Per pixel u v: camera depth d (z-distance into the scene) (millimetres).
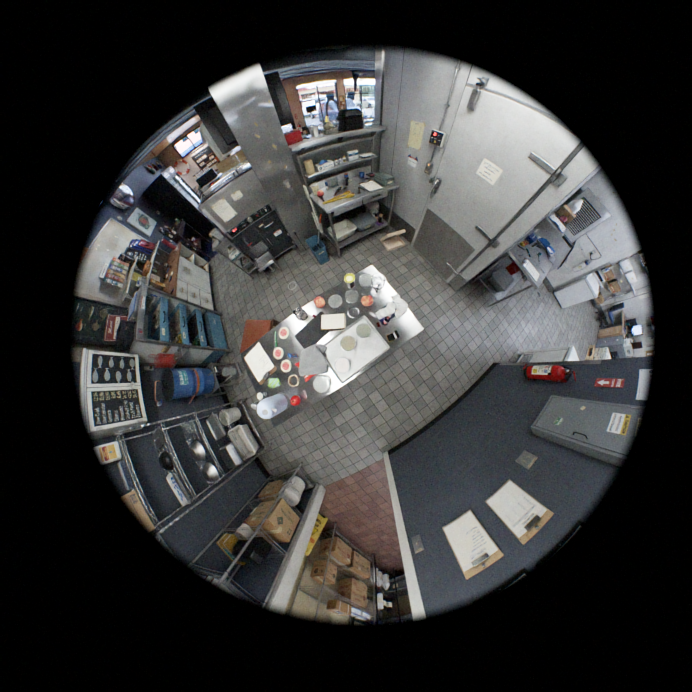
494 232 953
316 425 1699
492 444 785
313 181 1311
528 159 337
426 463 1065
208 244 2594
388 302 1061
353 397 1759
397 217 2003
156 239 1216
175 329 1240
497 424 908
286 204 1381
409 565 301
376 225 2037
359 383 1791
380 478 1511
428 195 1296
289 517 843
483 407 1214
